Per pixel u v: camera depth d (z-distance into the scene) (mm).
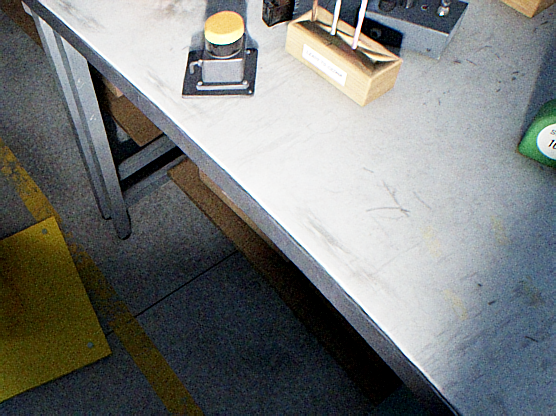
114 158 1763
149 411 1414
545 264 434
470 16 551
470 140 499
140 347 1488
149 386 1439
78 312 1571
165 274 1548
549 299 423
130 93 683
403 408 577
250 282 1458
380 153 525
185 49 660
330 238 509
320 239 512
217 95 610
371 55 524
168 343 1467
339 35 546
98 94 1639
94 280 1612
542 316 421
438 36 518
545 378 403
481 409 413
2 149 1937
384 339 462
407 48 556
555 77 492
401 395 565
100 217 1692
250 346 1393
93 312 1556
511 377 413
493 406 410
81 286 1601
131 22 709
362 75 520
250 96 597
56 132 1888
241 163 571
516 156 477
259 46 626
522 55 513
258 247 1286
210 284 1493
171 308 1503
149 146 1527
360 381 1101
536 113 486
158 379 1438
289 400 1312
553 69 496
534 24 522
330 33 555
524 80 502
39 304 1623
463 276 455
